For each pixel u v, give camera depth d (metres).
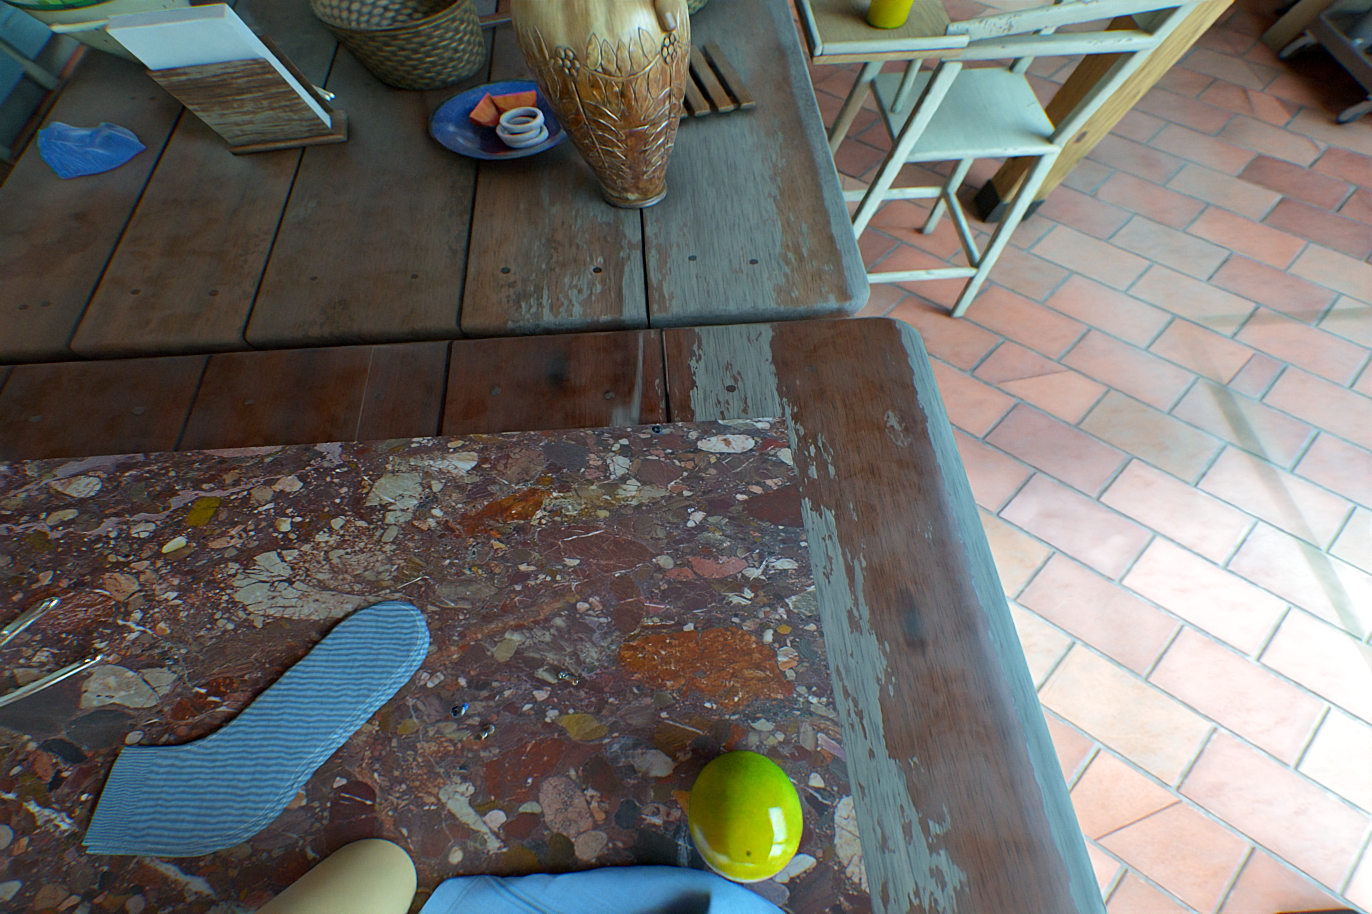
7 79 1.663
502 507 0.357
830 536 0.346
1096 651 1.014
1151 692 0.980
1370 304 1.337
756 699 0.305
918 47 0.615
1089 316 1.336
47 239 0.490
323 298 0.455
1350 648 1.005
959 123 0.845
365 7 0.561
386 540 0.349
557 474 0.366
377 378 0.403
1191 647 1.011
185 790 0.285
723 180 0.506
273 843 0.281
